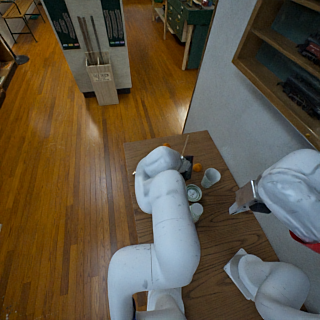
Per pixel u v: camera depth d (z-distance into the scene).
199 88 1.086
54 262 1.237
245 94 0.694
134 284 0.267
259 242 0.689
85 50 1.860
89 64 1.983
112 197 1.545
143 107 2.309
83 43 1.799
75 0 1.503
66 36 1.704
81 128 2.028
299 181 0.217
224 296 0.583
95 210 1.470
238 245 0.679
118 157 1.807
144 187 0.336
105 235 1.358
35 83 2.516
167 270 0.231
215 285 0.600
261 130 0.646
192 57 2.731
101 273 1.212
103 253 1.284
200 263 0.637
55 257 1.255
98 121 2.111
